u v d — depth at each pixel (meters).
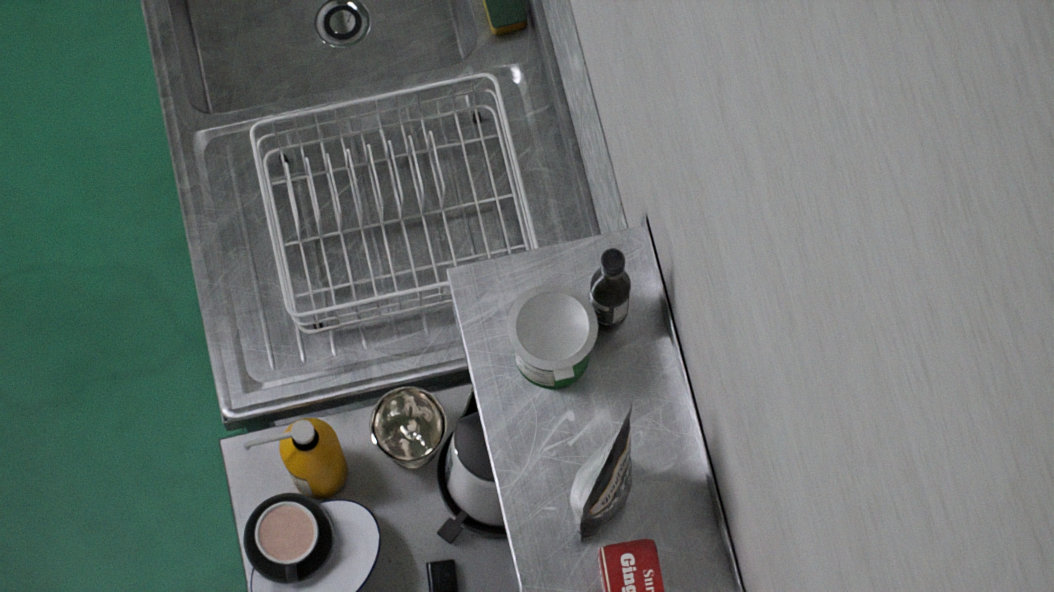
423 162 3.252
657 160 2.401
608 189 2.916
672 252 2.445
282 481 3.099
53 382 4.036
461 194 3.234
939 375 1.348
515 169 3.116
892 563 1.616
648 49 2.282
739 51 1.773
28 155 4.171
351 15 3.557
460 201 3.230
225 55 3.539
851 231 1.506
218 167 3.250
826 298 1.643
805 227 1.663
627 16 2.386
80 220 4.131
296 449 2.922
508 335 2.480
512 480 2.536
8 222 4.130
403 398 3.066
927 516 1.466
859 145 1.425
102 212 4.136
